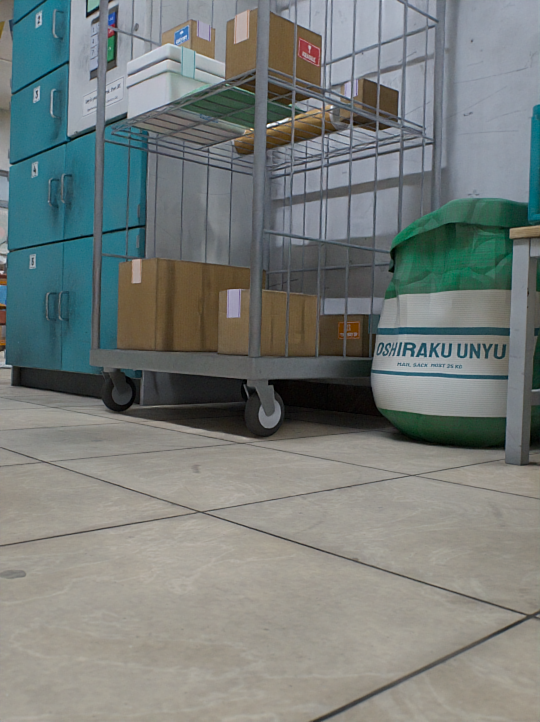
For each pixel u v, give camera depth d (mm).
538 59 1644
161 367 1640
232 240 2280
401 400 1442
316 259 2171
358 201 2048
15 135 2691
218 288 1865
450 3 1818
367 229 2024
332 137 2121
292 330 1572
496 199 1341
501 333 1352
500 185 1718
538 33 1643
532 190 1206
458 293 1386
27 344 2609
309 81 1567
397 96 1792
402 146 1882
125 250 2106
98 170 1863
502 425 1375
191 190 2164
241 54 1494
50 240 2470
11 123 2719
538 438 1486
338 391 2094
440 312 1418
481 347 1374
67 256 2376
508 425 1215
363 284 2036
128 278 1843
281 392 2272
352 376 1607
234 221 2282
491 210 1343
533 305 1205
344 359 1586
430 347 1430
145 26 2033
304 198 2151
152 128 1878
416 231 1449
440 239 1440
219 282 1866
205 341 1845
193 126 1830
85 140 2286
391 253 1526
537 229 1170
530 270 1193
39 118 2537
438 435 1417
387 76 1969
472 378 1380
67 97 2386
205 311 1841
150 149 2060
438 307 1423
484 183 1750
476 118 1765
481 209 1352
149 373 2092
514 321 1207
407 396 1432
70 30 2381
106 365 1824
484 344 1370
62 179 2332
